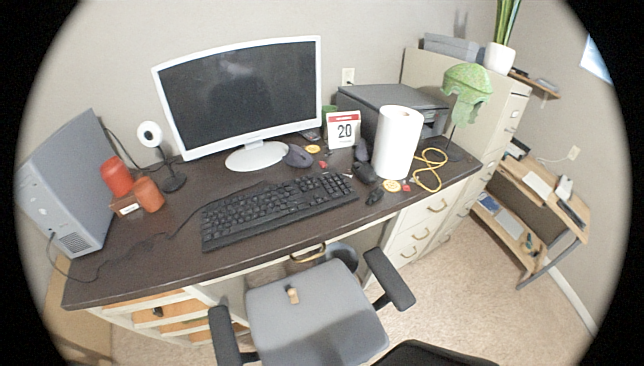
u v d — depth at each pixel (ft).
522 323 2.799
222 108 1.749
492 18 3.041
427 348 1.149
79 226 1.004
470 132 2.480
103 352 1.943
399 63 3.261
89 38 0.955
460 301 3.616
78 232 1.013
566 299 2.728
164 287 1.177
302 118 2.218
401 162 1.884
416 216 2.494
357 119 2.386
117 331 2.621
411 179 2.030
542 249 3.558
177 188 1.948
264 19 2.011
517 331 2.703
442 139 2.776
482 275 4.000
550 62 2.342
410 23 2.726
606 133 1.511
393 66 3.264
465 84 1.693
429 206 2.458
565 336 1.993
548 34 1.998
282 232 1.572
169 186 1.926
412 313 3.583
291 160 2.150
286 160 2.194
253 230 1.535
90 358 1.500
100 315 1.143
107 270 1.130
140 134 1.510
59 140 0.820
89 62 1.144
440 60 2.455
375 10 2.402
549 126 3.059
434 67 2.618
